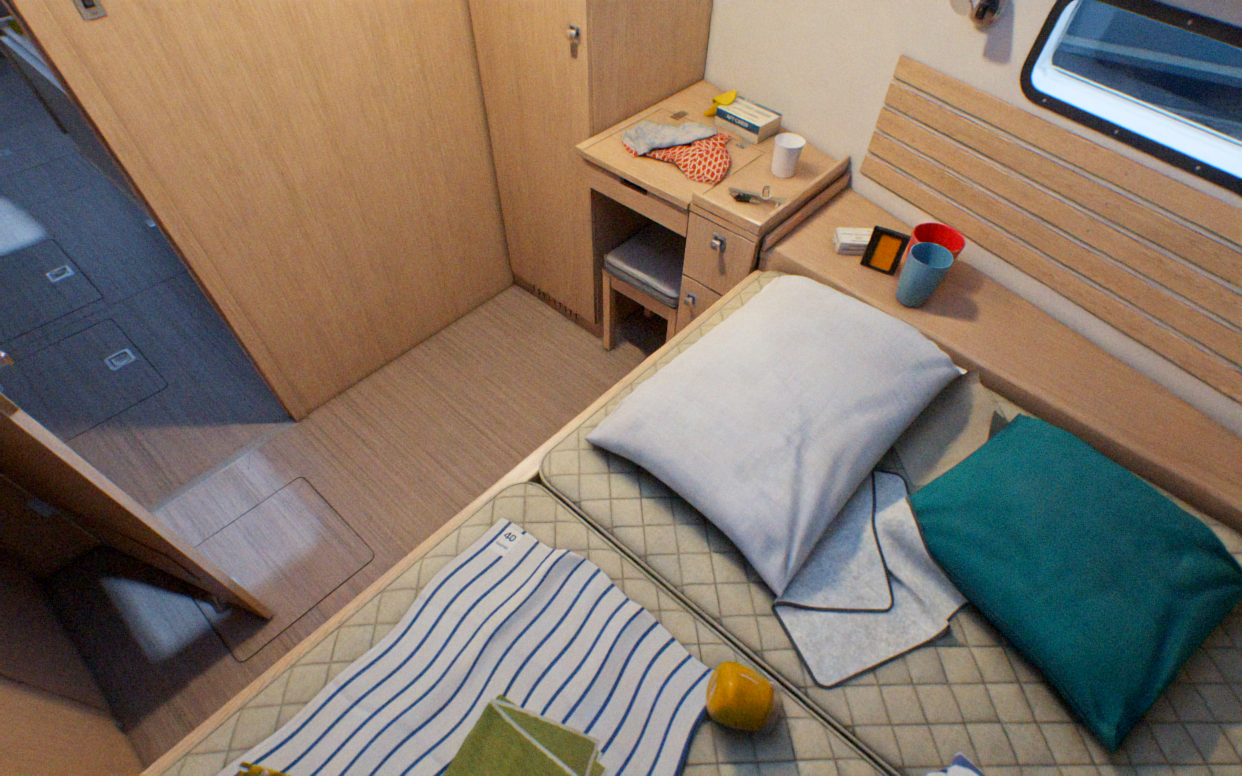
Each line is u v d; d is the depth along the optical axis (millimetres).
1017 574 800
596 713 765
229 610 1570
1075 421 1065
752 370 943
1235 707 791
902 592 876
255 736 746
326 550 1679
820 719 783
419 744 739
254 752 730
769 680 811
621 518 945
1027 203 1215
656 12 1541
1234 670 819
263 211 1521
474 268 2184
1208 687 807
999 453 905
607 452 1024
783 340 981
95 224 2575
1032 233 1231
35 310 2243
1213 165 961
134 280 2358
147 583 1609
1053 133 1124
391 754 732
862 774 737
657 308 1851
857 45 1382
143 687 1451
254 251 1558
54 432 1905
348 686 778
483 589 862
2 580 1385
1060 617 769
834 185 1505
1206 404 1112
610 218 1870
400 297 2000
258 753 729
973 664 821
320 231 1664
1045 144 1143
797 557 849
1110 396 1138
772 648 828
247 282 1588
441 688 773
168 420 1943
